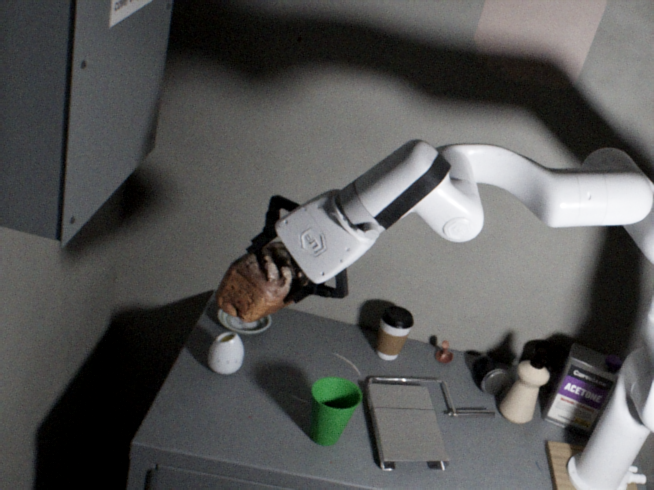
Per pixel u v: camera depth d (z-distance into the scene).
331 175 1.520
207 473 1.301
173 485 1.304
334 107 1.449
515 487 1.495
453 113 1.482
